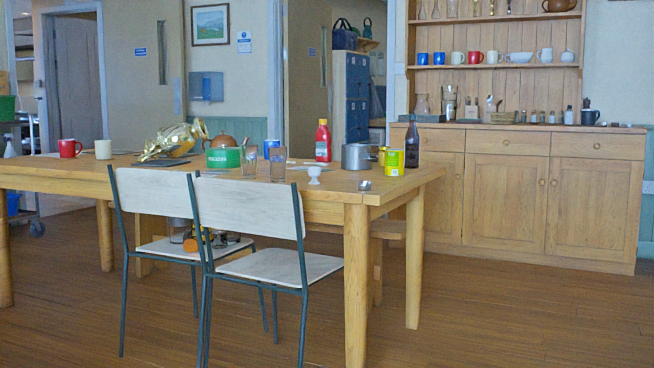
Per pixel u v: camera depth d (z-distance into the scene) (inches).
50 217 197.09
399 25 166.64
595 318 106.29
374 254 109.40
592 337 97.58
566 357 90.04
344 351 93.00
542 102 150.67
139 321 105.04
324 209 75.79
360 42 266.36
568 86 147.26
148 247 90.29
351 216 73.64
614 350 92.28
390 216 155.91
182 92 196.26
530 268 138.05
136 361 88.89
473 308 111.99
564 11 140.56
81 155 118.67
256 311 110.50
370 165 94.95
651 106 140.72
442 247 151.58
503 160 140.44
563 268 137.87
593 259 135.16
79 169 95.02
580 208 134.30
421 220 98.50
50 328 101.28
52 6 228.68
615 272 133.35
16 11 279.89
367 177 85.23
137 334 99.20
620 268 132.74
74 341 96.01
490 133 140.93
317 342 96.46
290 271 77.95
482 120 158.35
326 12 218.19
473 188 144.73
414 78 165.16
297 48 196.57
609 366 86.71
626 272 132.27
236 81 194.55
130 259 145.79
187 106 205.39
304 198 74.34
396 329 101.76
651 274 132.44
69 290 121.75
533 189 138.52
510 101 154.29
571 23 144.79
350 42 233.88
